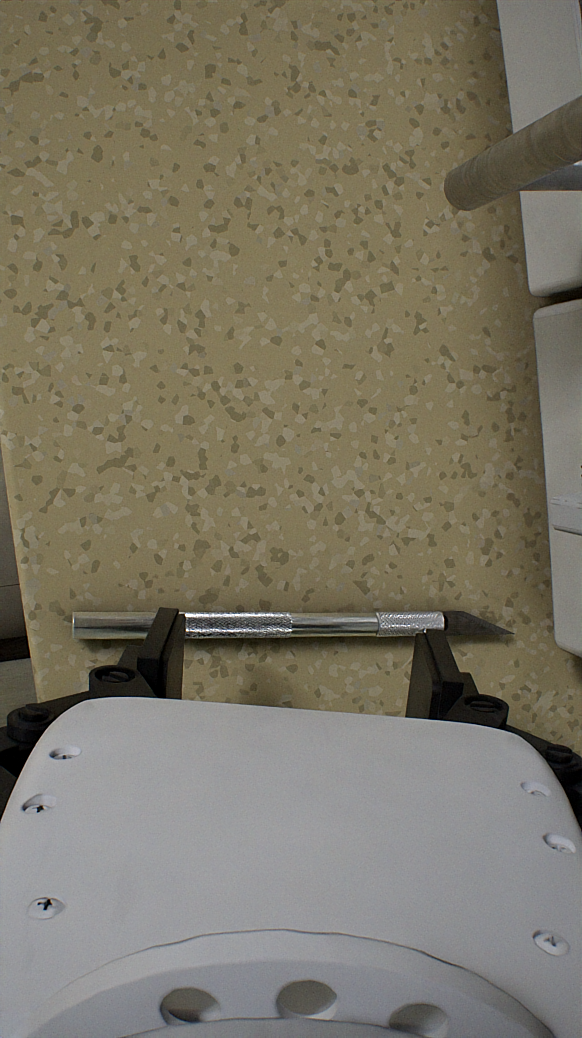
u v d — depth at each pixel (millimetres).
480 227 308
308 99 289
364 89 293
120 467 288
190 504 295
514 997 110
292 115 289
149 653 228
